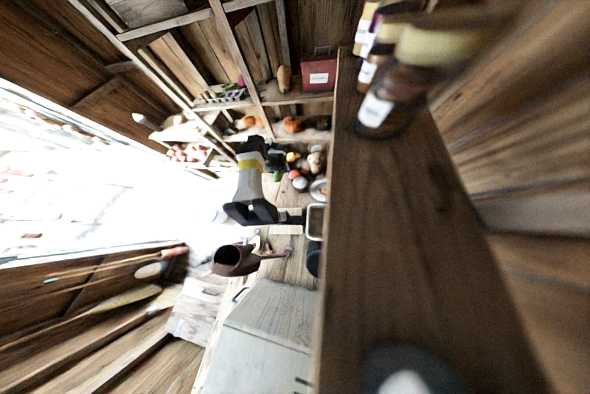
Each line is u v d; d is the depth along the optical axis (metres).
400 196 0.161
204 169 1.813
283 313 0.356
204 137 0.977
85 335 0.795
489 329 0.102
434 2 0.244
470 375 0.094
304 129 0.968
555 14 0.141
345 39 0.633
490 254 0.122
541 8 0.151
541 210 0.102
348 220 0.158
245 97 0.735
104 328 0.852
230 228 1.595
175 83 0.939
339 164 0.197
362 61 0.290
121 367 0.630
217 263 0.333
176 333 0.805
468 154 0.205
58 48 0.737
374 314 0.117
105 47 0.799
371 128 0.189
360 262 0.136
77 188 1.966
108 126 0.912
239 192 0.253
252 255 0.432
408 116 0.172
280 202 0.728
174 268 1.482
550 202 0.098
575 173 0.119
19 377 0.584
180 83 0.968
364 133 0.218
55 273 0.755
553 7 0.143
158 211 1.918
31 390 0.551
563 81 0.131
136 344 0.783
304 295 0.458
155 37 0.590
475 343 0.100
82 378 0.607
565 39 0.133
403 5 0.226
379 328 0.112
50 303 0.815
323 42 0.657
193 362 0.727
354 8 0.541
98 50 0.820
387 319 0.114
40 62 0.696
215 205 1.789
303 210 0.684
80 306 0.929
